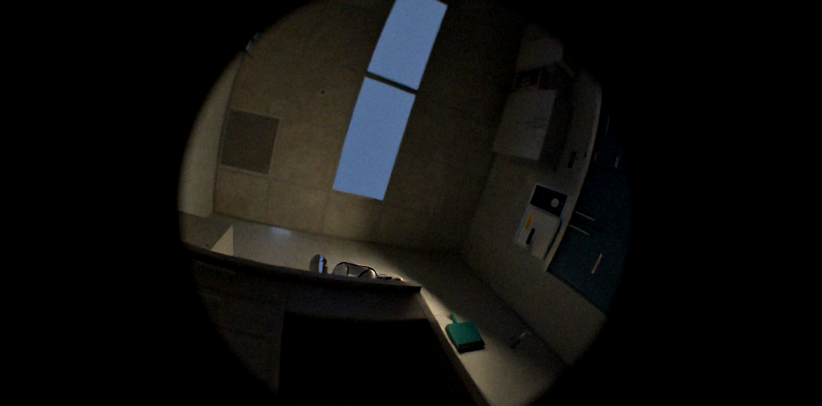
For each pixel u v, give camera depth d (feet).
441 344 1.965
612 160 2.824
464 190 8.682
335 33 5.332
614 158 2.784
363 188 7.354
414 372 2.247
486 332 4.972
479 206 8.989
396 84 6.527
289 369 2.494
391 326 2.879
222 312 1.338
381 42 5.883
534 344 4.766
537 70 5.964
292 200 6.676
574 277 3.223
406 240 8.569
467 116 7.689
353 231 7.733
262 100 5.346
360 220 7.684
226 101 4.818
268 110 5.521
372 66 6.095
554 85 5.268
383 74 6.291
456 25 6.307
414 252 8.544
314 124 6.171
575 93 5.236
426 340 2.210
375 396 2.686
